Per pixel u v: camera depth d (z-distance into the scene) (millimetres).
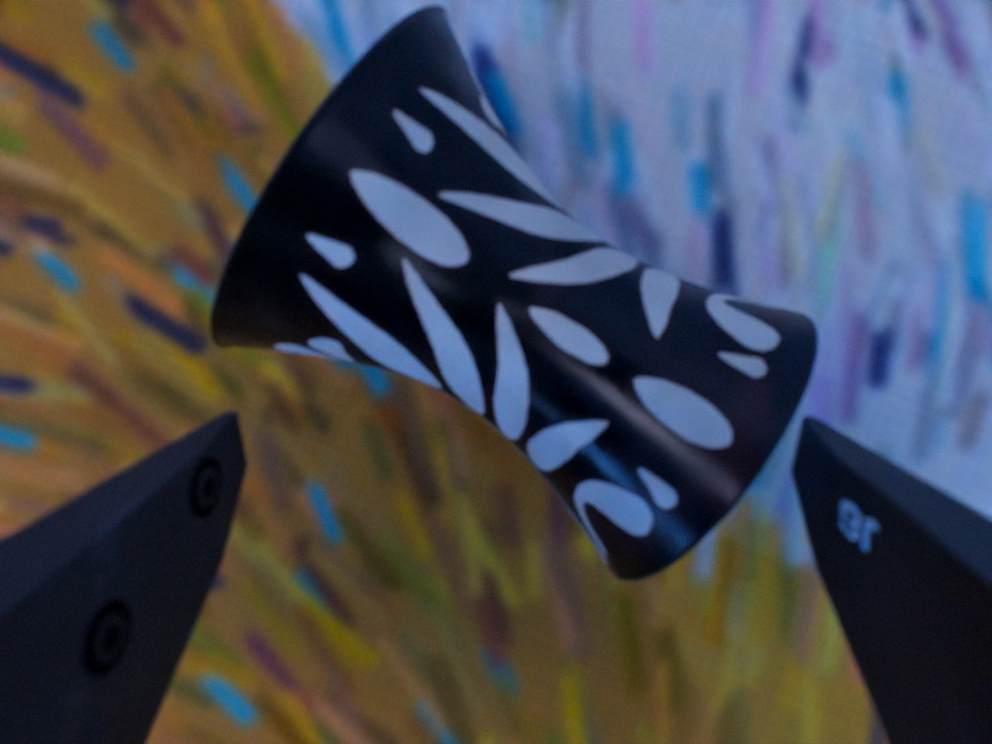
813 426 119
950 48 201
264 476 199
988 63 201
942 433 199
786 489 199
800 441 124
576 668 198
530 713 197
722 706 197
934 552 91
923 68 201
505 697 198
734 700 197
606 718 197
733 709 197
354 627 198
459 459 199
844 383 199
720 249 200
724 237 200
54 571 85
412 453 199
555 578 198
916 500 98
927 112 201
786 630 198
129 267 201
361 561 199
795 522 198
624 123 201
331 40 202
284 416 200
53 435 200
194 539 111
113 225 201
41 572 84
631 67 202
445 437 199
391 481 199
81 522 94
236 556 199
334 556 199
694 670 197
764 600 198
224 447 120
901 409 199
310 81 202
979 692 85
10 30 203
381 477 199
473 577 198
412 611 198
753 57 201
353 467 199
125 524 96
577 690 198
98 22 203
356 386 200
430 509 199
